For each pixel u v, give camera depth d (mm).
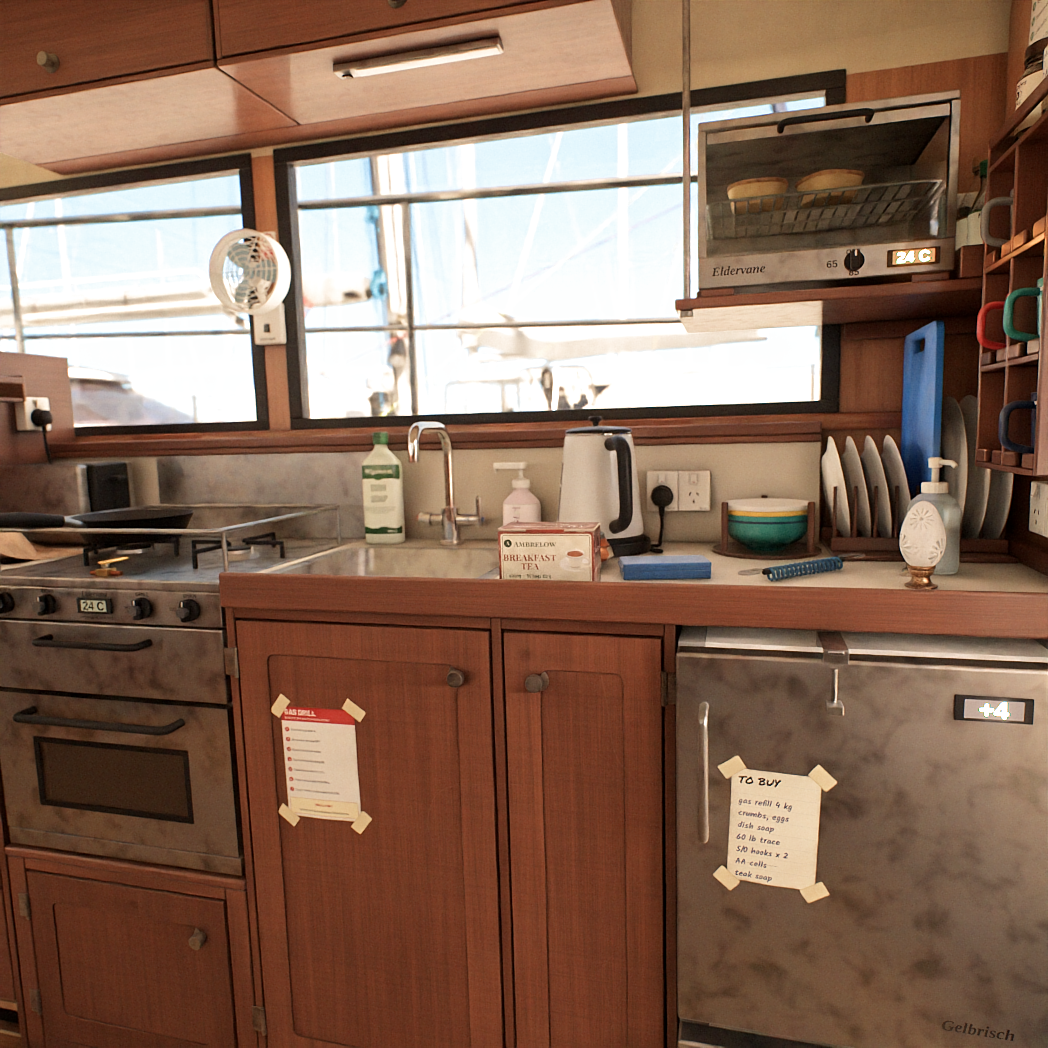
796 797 933
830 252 1129
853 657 911
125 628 1237
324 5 1243
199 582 1190
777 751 932
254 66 1307
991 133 1320
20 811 1345
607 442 1280
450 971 1154
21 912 1371
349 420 1701
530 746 1071
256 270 1611
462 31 1212
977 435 1090
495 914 1118
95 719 1275
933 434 1168
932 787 891
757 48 1397
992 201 1000
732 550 1304
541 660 1051
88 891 1322
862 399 1426
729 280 1170
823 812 927
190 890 1264
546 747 1067
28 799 1337
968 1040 916
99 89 1376
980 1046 913
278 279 1601
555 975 1108
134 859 1293
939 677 874
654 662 1010
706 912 982
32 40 1395
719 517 1433
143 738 1253
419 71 1342
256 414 1761
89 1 1355
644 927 1060
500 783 1092
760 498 1385
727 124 1144
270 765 1190
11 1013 1482
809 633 1013
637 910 1059
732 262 1166
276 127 1567
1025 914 881
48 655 1287
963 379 1378
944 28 1319
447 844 1128
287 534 1678
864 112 1064
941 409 1161
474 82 1390
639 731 1027
